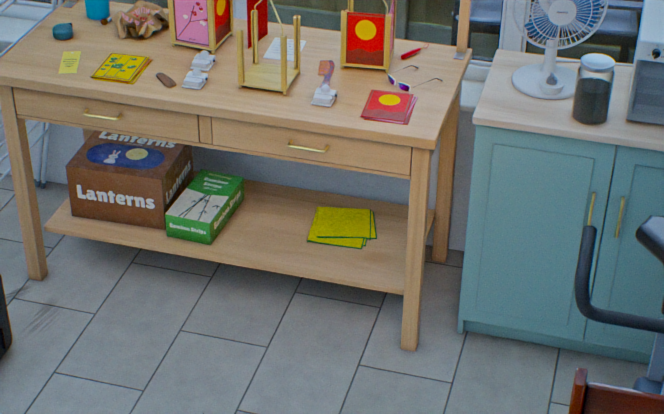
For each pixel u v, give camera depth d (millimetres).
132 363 3695
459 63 3665
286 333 3824
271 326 3853
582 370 2128
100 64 3633
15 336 3797
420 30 5423
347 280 3749
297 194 4159
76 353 3731
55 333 3811
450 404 3557
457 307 3946
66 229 3965
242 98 3462
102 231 3958
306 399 3569
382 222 4020
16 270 4089
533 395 3594
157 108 3476
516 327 3730
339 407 3541
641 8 4061
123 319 3874
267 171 4258
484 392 3603
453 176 3979
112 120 3538
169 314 3898
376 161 3405
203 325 3853
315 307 3938
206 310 3918
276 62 3657
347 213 4046
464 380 3647
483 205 3516
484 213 3530
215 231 3914
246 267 4118
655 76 3233
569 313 3644
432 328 3854
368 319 3888
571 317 3650
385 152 3380
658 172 3294
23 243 3963
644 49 3183
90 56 3677
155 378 3639
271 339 3799
